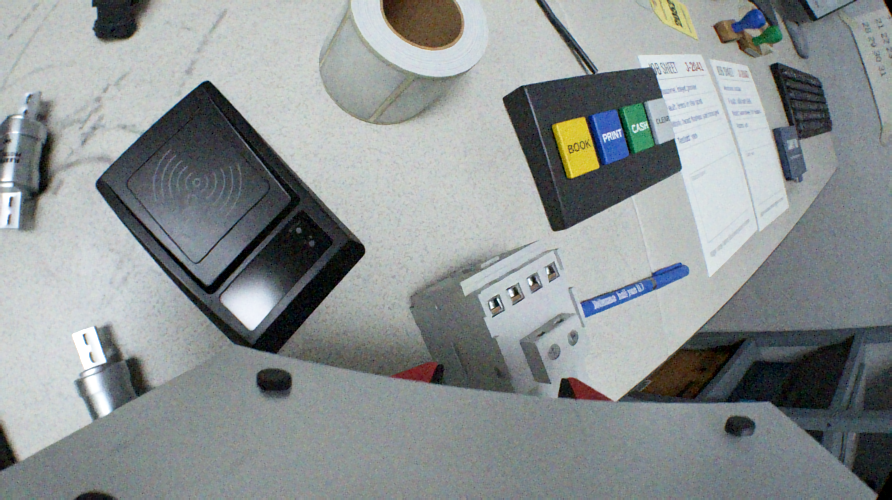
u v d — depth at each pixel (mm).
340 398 68
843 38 654
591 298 288
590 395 116
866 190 728
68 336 153
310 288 191
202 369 69
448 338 205
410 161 241
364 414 64
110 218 169
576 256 286
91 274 162
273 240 186
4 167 121
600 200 282
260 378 66
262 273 182
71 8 158
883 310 723
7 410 127
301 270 189
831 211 845
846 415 563
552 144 262
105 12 154
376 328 223
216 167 184
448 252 245
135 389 166
